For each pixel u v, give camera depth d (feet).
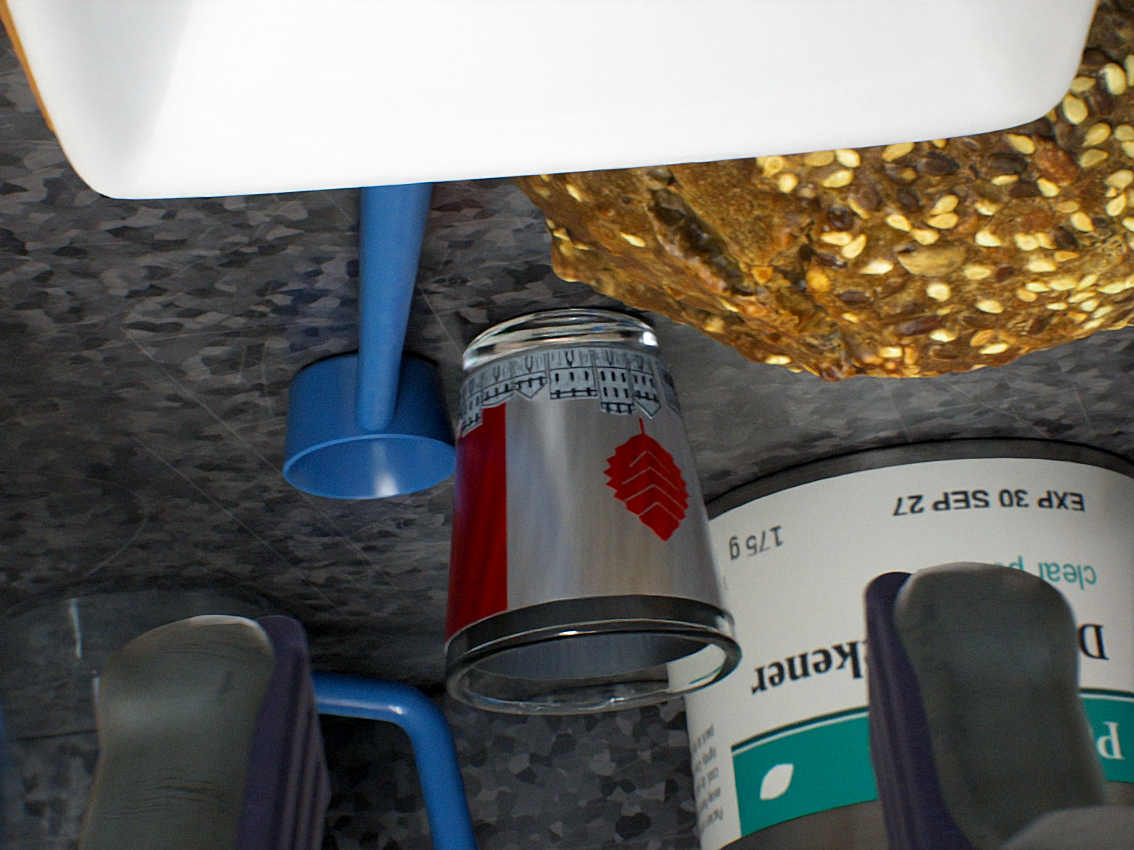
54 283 1.688
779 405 1.967
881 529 2.033
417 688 2.490
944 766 0.639
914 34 1.207
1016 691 0.657
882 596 0.689
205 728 0.664
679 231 1.466
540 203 1.531
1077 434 2.070
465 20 1.206
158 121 1.202
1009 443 2.056
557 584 1.701
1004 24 1.180
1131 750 2.013
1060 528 2.046
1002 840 0.617
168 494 2.015
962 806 0.627
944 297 1.460
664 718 2.468
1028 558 2.029
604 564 1.705
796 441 2.032
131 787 0.655
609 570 1.704
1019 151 1.404
